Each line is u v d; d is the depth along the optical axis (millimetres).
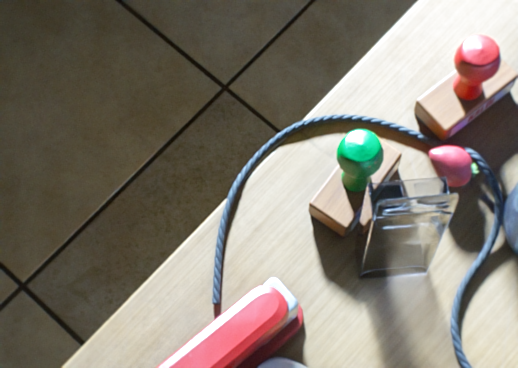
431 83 650
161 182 1443
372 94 648
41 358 1356
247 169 629
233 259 610
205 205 1429
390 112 643
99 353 591
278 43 1521
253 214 621
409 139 636
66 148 1467
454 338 585
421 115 630
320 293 601
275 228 617
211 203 1430
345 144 566
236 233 616
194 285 605
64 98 1496
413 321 594
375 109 645
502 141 634
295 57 1512
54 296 1386
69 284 1392
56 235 1418
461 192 622
